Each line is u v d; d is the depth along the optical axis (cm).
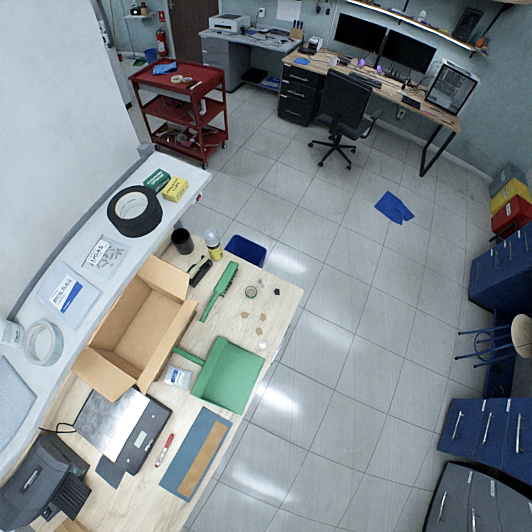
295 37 246.0
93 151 55.2
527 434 84.4
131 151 67.3
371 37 209.3
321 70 220.6
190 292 97.7
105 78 47.1
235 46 260.9
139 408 73.5
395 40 200.1
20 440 32.2
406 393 163.3
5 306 45.3
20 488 49.8
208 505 122.8
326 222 225.9
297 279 198.6
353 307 191.2
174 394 80.4
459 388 165.1
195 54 331.3
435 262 215.9
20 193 40.9
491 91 195.5
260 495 128.9
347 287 198.5
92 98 47.1
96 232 54.4
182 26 294.5
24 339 38.9
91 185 59.6
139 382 64.7
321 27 234.9
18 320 42.9
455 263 217.3
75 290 46.3
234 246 180.1
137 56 366.5
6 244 41.6
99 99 49.0
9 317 41.3
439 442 140.2
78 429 66.8
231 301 97.3
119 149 62.8
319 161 262.3
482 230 240.3
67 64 36.4
